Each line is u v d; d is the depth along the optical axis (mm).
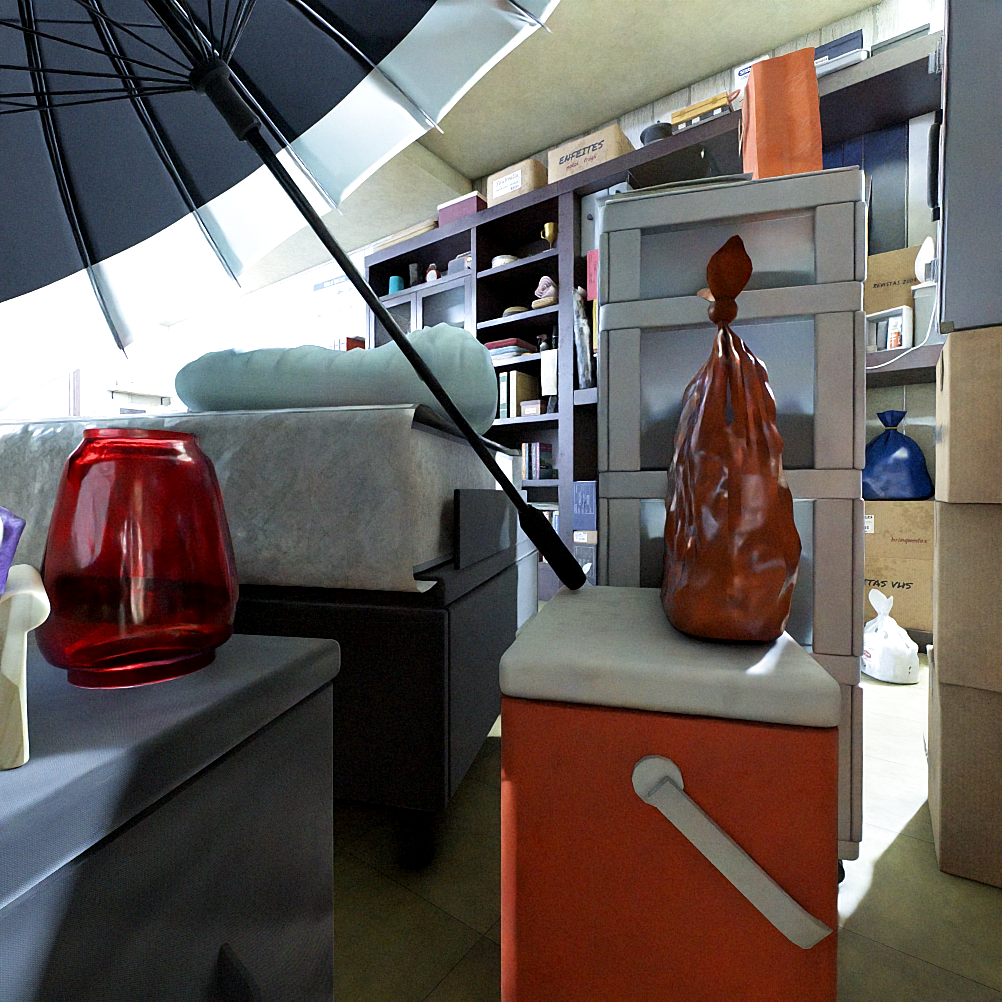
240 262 1057
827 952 407
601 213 875
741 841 420
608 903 446
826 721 405
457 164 3511
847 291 777
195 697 272
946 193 746
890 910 768
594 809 448
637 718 439
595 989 450
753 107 919
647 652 473
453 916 758
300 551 731
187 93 747
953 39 693
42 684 290
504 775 474
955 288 775
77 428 808
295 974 332
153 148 781
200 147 828
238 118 497
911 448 2083
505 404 3103
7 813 174
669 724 432
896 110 2225
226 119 501
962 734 830
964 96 705
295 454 731
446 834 939
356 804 1030
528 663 463
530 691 462
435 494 845
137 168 781
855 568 779
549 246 3325
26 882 173
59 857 183
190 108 767
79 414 5774
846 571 781
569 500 2840
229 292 5378
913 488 2052
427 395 892
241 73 776
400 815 853
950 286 777
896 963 682
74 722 242
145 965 222
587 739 449
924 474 2070
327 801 371
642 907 439
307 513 732
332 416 726
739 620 478
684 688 429
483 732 1013
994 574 795
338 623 830
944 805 842
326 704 369
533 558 1551
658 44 2571
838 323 781
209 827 259
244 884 284
